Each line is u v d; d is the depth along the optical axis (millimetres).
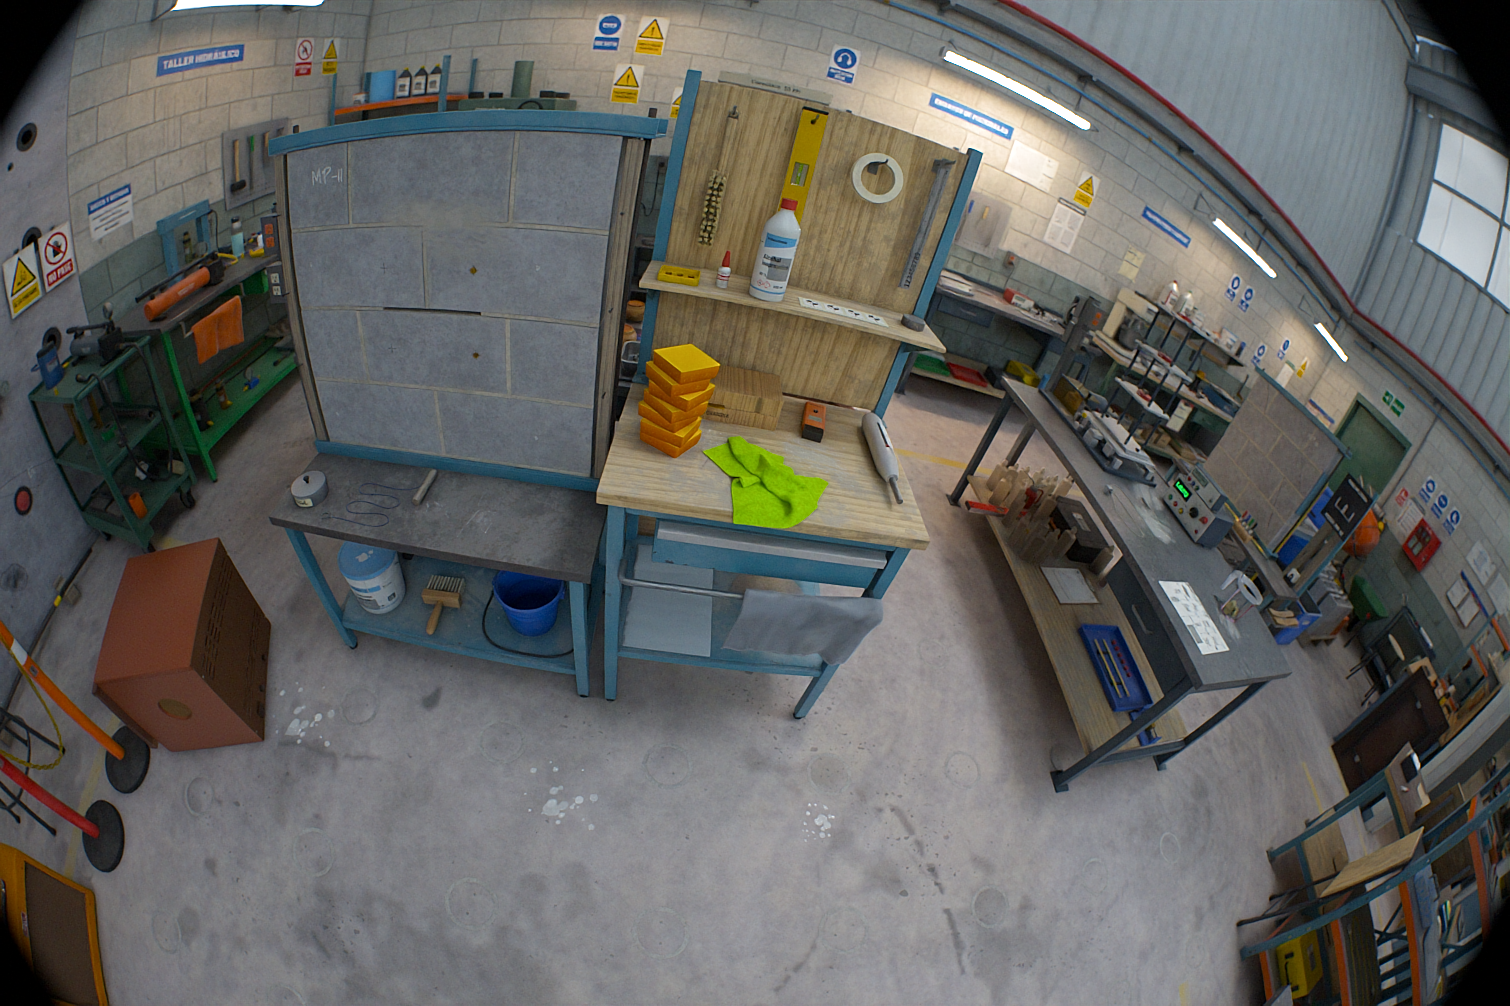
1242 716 1982
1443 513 1983
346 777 1093
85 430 740
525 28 2258
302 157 644
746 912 1144
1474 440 1459
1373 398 3017
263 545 1527
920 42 2434
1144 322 3349
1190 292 3379
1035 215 3263
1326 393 3795
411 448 1185
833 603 1117
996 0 2110
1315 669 2482
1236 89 2077
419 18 2000
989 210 3263
